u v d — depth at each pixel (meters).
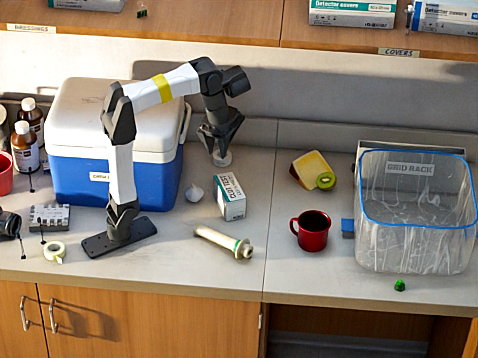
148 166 2.606
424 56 2.386
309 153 2.857
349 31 2.428
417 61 2.733
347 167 2.887
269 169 2.871
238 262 2.580
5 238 2.623
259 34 2.406
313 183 2.816
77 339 2.722
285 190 2.802
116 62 2.821
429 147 2.737
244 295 2.517
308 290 2.510
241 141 2.942
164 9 2.485
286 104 2.867
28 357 2.796
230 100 2.875
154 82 2.367
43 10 2.471
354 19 2.429
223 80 2.445
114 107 2.382
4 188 2.730
